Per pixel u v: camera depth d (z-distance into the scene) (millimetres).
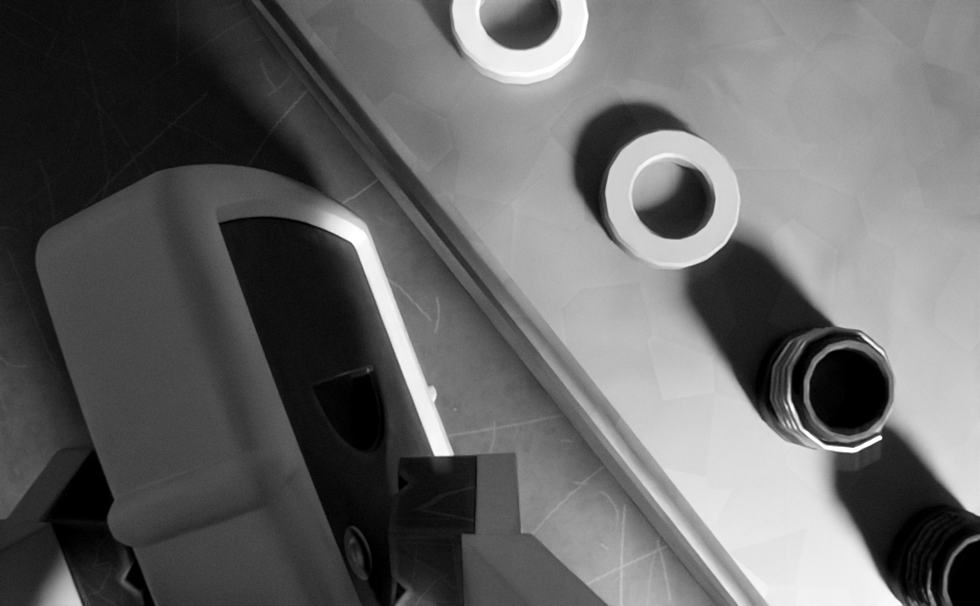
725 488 146
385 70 151
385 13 152
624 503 150
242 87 154
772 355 144
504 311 117
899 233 152
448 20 152
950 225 152
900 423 149
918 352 150
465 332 151
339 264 127
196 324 82
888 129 154
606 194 145
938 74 155
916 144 154
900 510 147
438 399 150
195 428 83
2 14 154
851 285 151
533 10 153
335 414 113
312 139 154
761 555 146
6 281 149
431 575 89
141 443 84
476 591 85
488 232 149
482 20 153
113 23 154
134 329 84
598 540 149
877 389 136
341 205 133
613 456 116
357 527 98
